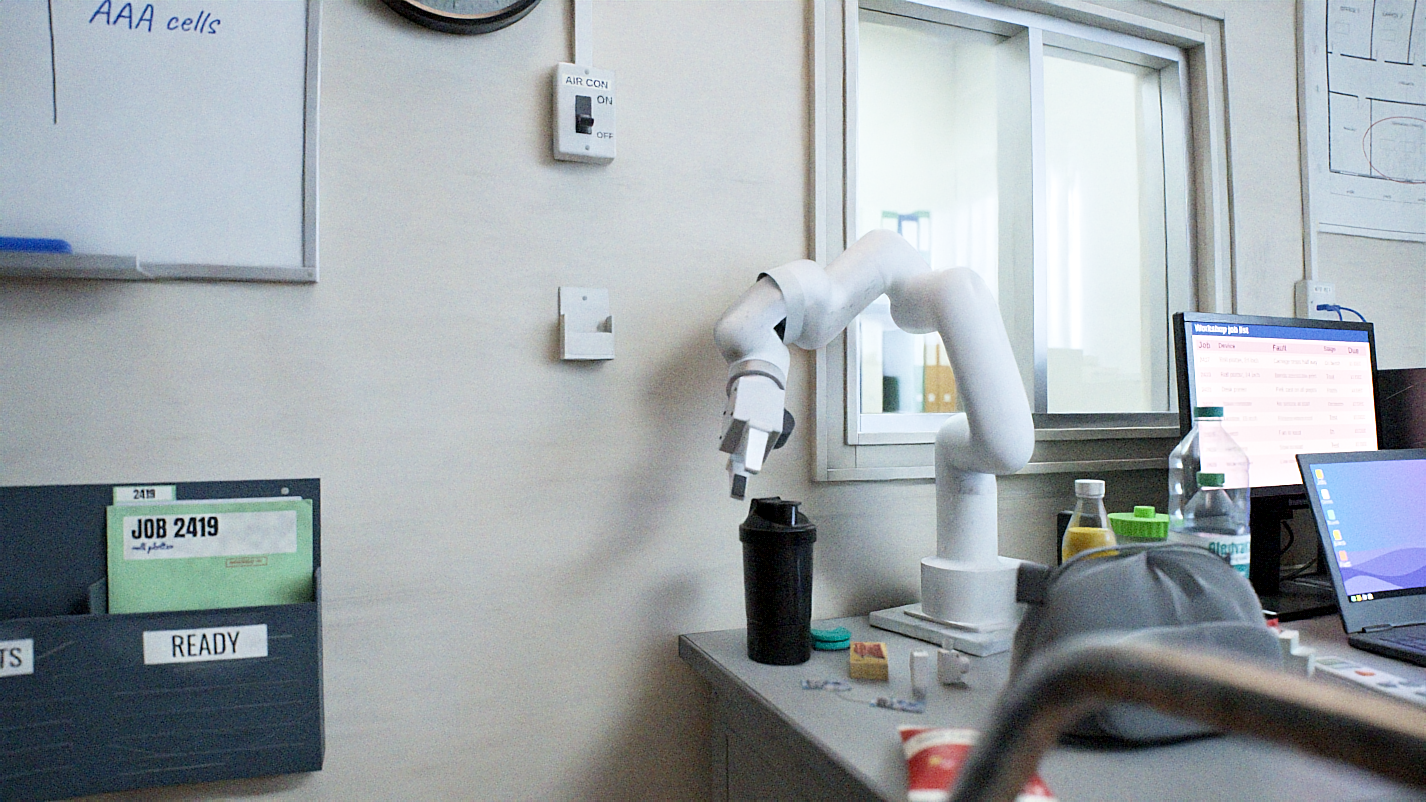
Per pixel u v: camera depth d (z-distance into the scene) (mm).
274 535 1005
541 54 1127
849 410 1269
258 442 1010
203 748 928
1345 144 1701
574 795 1142
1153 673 356
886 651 998
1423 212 1789
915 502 1332
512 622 1113
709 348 1211
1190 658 348
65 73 924
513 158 1114
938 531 1163
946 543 1145
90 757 888
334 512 1039
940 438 1155
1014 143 1477
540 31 1127
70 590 935
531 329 1122
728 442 1017
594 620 1152
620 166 1165
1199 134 1561
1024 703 401
